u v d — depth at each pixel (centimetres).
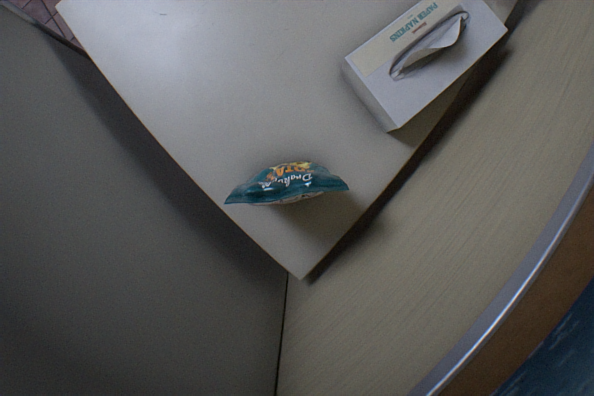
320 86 55.1
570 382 6.4
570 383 6.4
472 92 58.0
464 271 20.4
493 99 45.1
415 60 47.5
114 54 57.1
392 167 50.0
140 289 24.2
